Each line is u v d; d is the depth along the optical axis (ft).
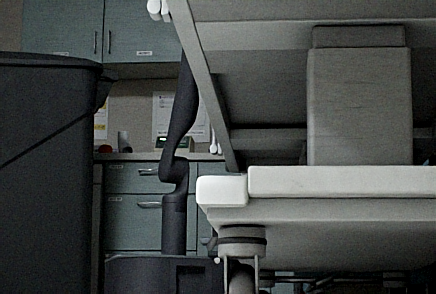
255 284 4.598
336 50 4.996
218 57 5.772
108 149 14.792
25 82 12.232
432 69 5.986
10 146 12.057
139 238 14.344
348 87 4.953
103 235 14.402
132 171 14.551
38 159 12.231
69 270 12.234
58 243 12.214
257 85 6.980
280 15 4.967
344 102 4.939
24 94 12.209
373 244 5.718
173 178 9.765
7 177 12.039
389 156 4.864
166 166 9.717
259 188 4.347
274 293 14.006
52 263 12.153
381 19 4.991
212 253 7.599
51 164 12.294
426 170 4.294
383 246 5.858
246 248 4.560
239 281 4.577
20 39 17.224
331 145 4.902
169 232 9.637
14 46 17.209
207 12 4.933
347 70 4.970
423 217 4.385
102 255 14.345
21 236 12.027
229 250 4.581
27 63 12.205
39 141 12.222
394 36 5.013
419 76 6.670
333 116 4.930
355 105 4.931
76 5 16.062
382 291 10.431
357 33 5.034
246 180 4.386
